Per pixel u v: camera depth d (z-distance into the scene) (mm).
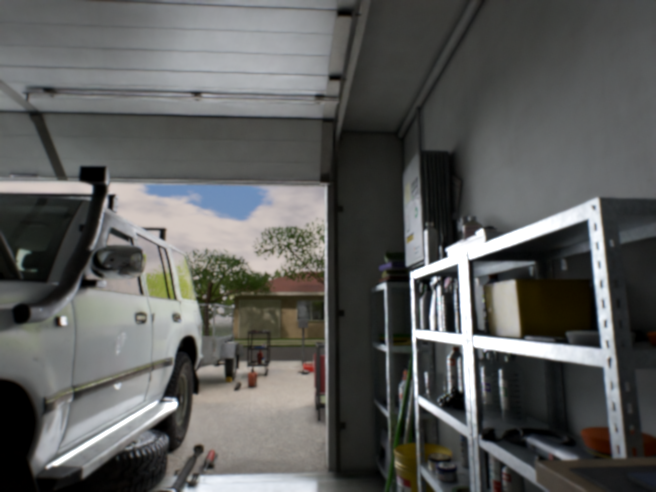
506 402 1601
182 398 4072
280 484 3082
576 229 1190
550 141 1589
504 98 1944
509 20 1902
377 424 3381
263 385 7626
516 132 1836
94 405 2295
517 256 1593
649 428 1137
